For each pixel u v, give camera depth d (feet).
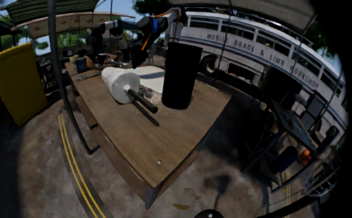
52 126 3.961
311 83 3.825
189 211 2.213
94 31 1.494
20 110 3.257
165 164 0.656
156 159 0.680
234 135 4.756
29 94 3.709
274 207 1.680
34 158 2.498
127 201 2.346
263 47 7.071
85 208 1.923
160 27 1.282
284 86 3.086
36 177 2.026
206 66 13.521
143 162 0.653
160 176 0.588
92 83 1.582
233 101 8.176
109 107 1.086
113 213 2.018
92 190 2.376
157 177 0.582
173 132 0.892
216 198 2.461
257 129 5.337
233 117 6.104
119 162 2.345
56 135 3.619
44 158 2.668
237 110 6.957
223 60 11.101
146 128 0.899
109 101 1.178
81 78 1.658
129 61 3.041
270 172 2.374
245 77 10.979
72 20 15.470
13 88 2.589
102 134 2.944
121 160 2.394
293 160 1.641
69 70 2.340
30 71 3.395
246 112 6.939
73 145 3.435
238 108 7.252
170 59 0.896
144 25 1.100
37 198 1.548
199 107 1.262
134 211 2.154
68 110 2.134
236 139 4.533
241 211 1.980
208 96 1.567
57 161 2.767
